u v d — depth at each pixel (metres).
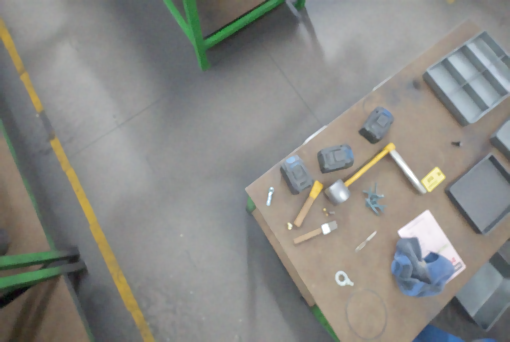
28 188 1.433
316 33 1.992
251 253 1.566
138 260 1.537
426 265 0.763
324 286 0.789
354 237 0.829
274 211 0.842
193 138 1.744
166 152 1.713
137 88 1.828
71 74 1.841
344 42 1.978
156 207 1.620
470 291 1.543
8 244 1.334
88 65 1.864
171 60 1.894
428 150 0.913
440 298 0.789
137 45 1.918
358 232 0.833
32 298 1.274
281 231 0.827
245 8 1.765
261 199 0.851
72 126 1.741
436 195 0.872
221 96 1.830
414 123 0.938
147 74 1.859
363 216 0.847
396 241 0.829
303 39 1.974
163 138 1.738
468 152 0.915
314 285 0.789
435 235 0.837
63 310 1.264
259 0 1.786
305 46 1.958
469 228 0.846
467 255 0.824
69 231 1.568
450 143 0.922
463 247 0.830
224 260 1.551
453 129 0.936
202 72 1.876
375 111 0.885
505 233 0.846
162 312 1.470
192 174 1.680
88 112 1.770
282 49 1.946
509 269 1.501
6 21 1.939
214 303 1.490
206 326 1.458
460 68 0.999
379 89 0.970
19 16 1.954
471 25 1.059
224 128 1.769
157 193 1.642
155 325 1.452
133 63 1.878
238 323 1.467
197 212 1.619
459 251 0.827
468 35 1.045
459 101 0.962
